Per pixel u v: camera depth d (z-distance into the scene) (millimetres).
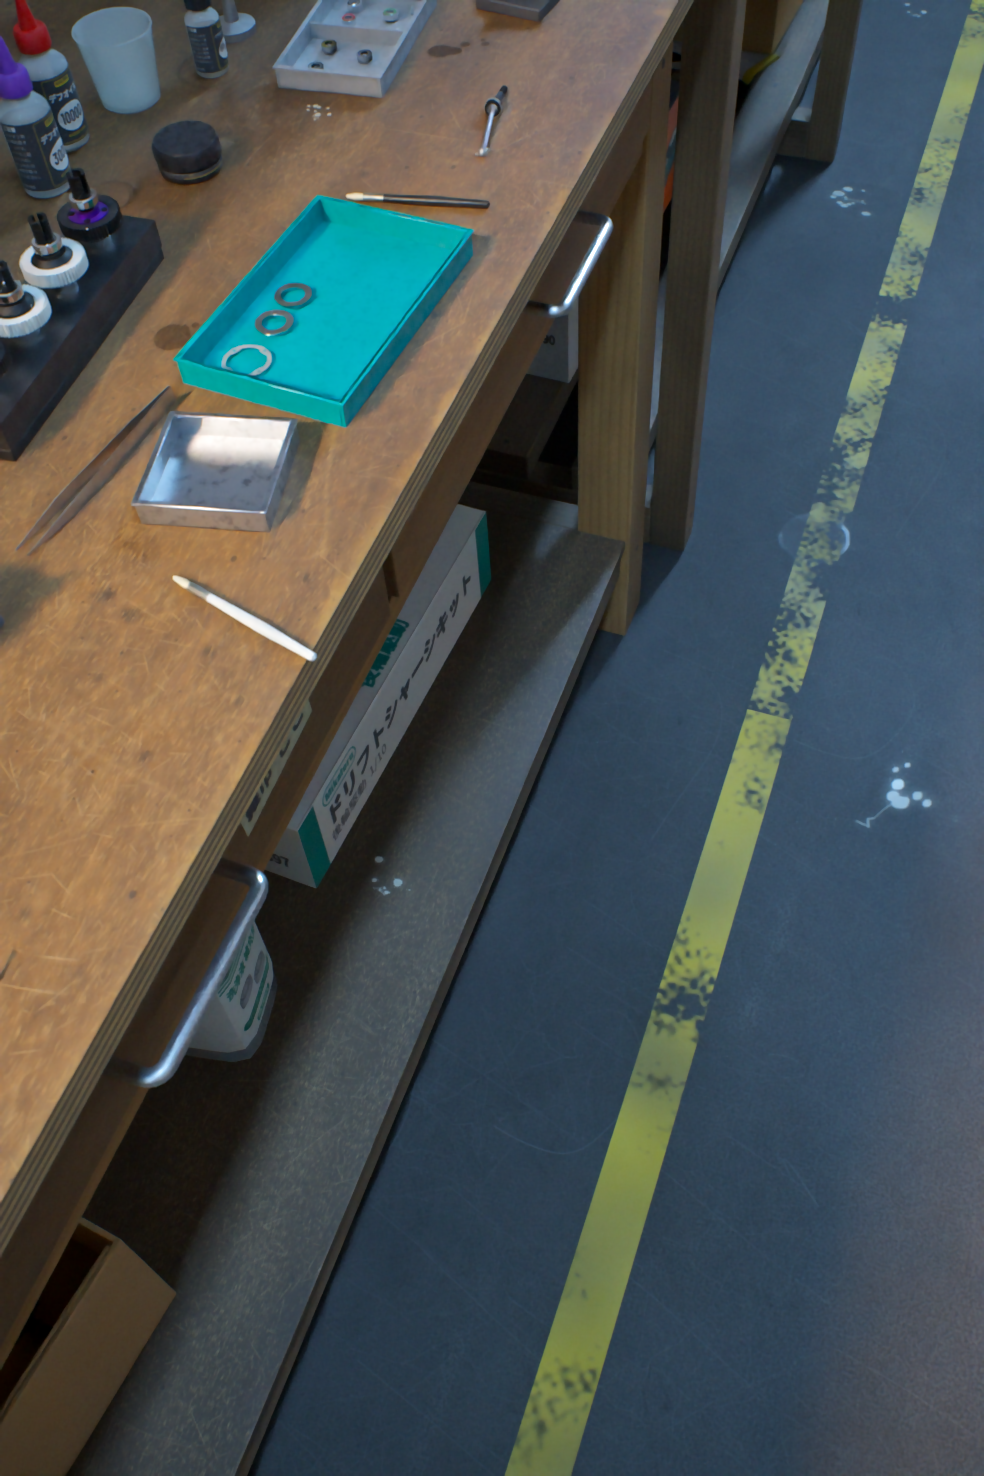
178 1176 1040
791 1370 1085
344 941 1153
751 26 2058
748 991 1280
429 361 673
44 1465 883
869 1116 1203
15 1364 962
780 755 1437
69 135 792
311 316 696
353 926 1161
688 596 1575
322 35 862
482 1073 1244
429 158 781
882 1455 1046
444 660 1327
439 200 748
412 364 673
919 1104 1208
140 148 802
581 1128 1209
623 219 1107
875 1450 1048
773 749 1442
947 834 1370
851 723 1457
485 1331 1113
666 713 1477
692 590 1581
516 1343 1106
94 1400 920
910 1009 1261
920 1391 1071
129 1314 922
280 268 720
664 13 867
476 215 745
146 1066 596
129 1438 934
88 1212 1027
